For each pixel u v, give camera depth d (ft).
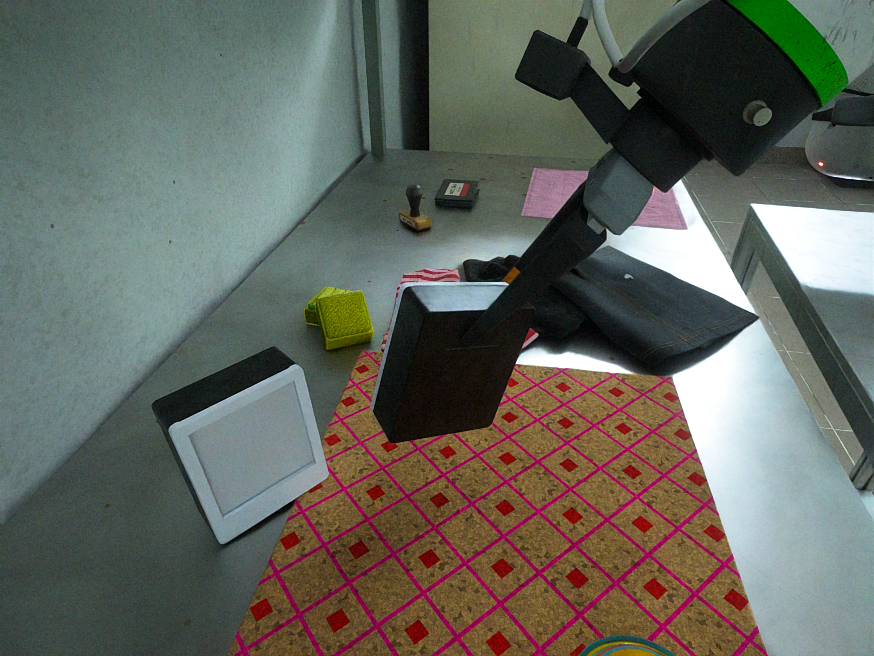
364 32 3.844
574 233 1.039
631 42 4.756
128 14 1.836
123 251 1.913
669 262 2.783
